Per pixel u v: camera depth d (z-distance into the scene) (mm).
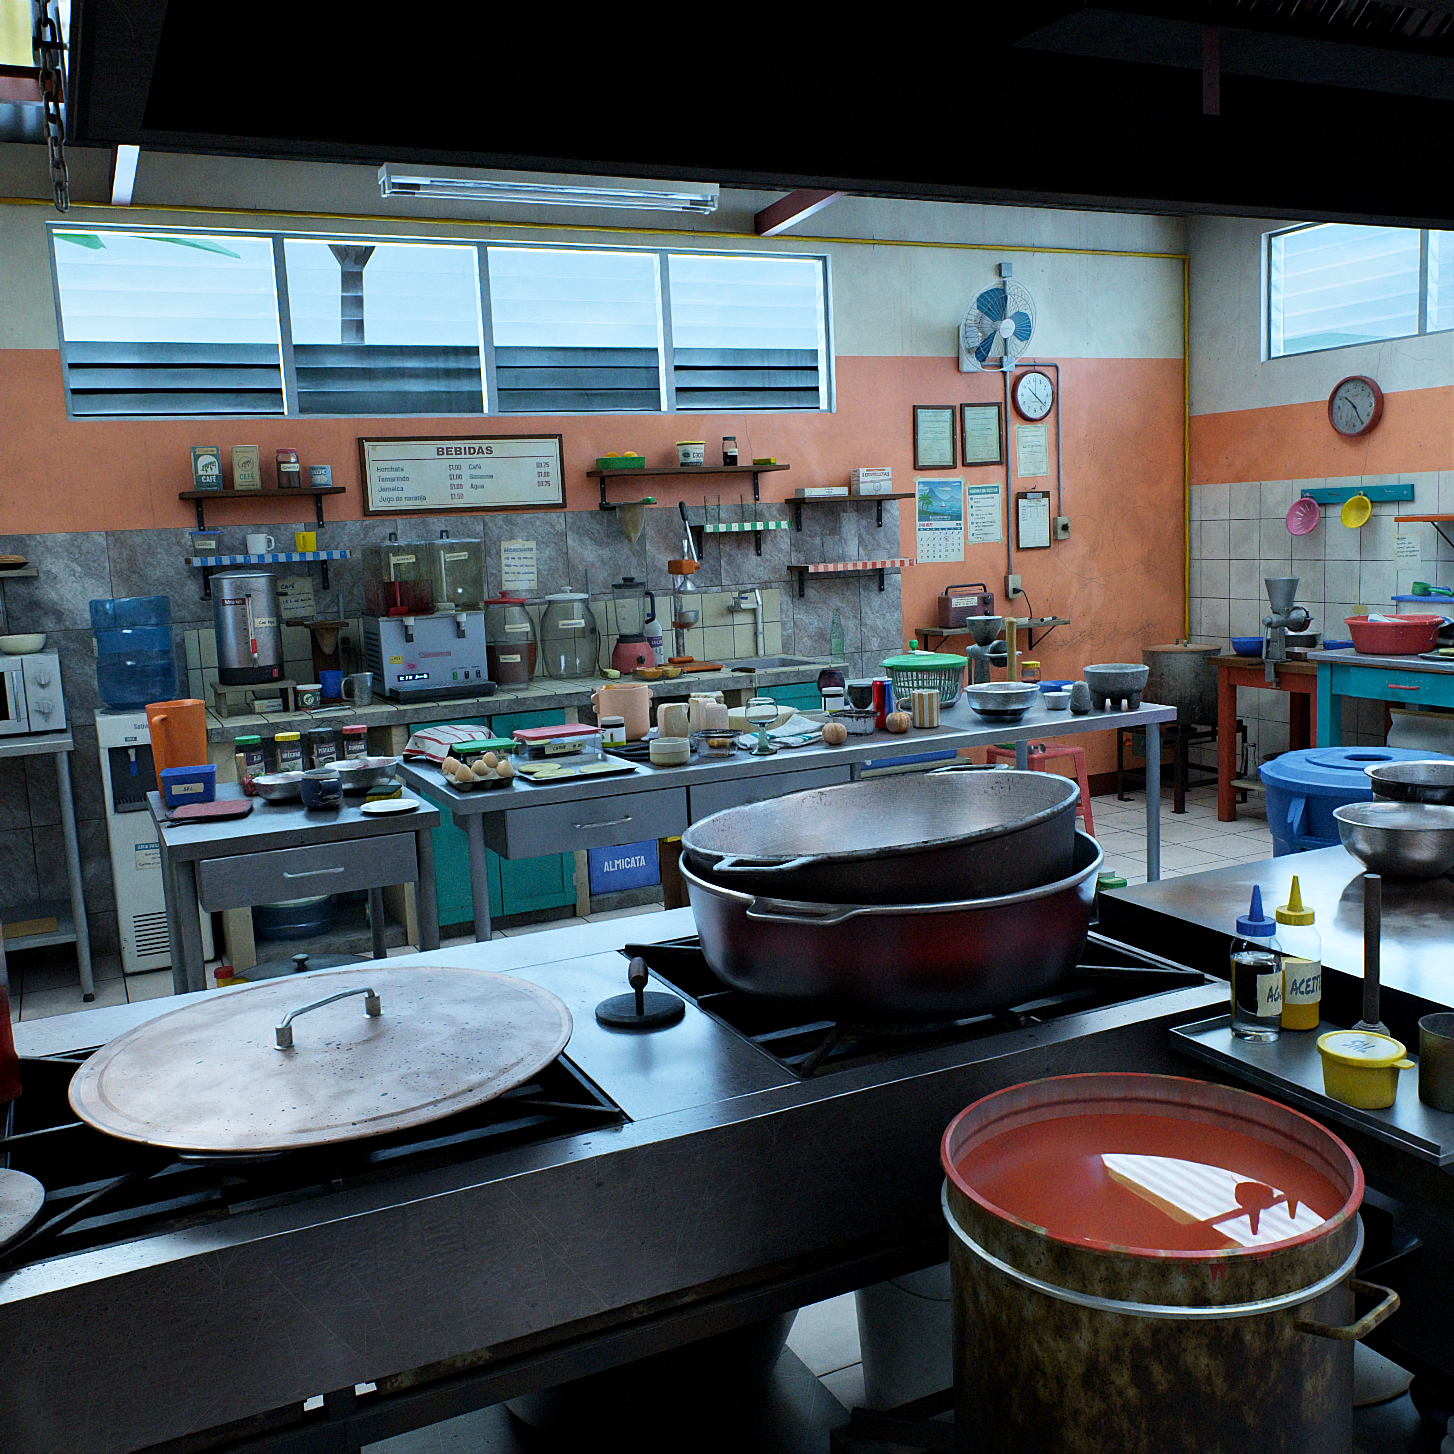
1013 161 1855
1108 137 1917
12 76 4288
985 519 6869
